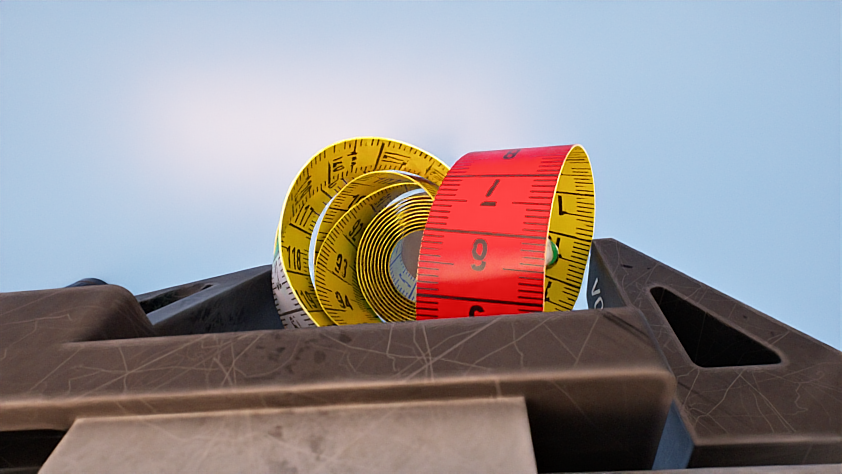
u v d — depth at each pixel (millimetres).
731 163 394
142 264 424
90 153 402
